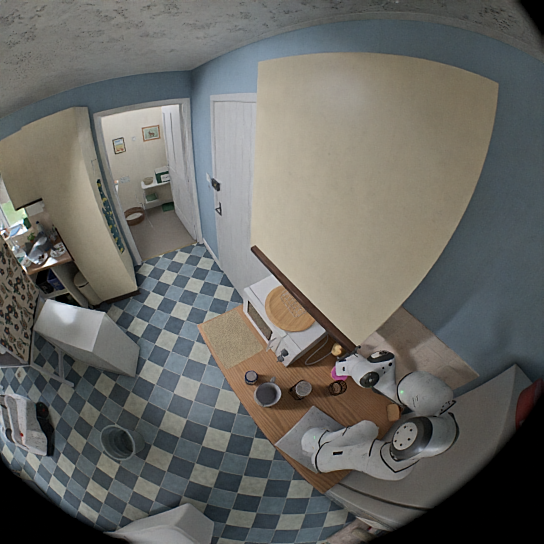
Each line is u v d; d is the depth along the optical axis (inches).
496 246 8.78
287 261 25.61
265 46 30.79
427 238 9.58
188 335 68.89
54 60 16.61
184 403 44.82
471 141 5.44
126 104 60.69
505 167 6.78
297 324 31.16
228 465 26.04
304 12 16.65
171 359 58.96
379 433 15.46
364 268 15.10
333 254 18.16
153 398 44.11
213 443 33.06
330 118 14.17
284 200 22.82
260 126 22.56
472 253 11.86
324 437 14.42
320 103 14.43
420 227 9.97
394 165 10.77
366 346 28.56
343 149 14.15
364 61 9.55
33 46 8.52
